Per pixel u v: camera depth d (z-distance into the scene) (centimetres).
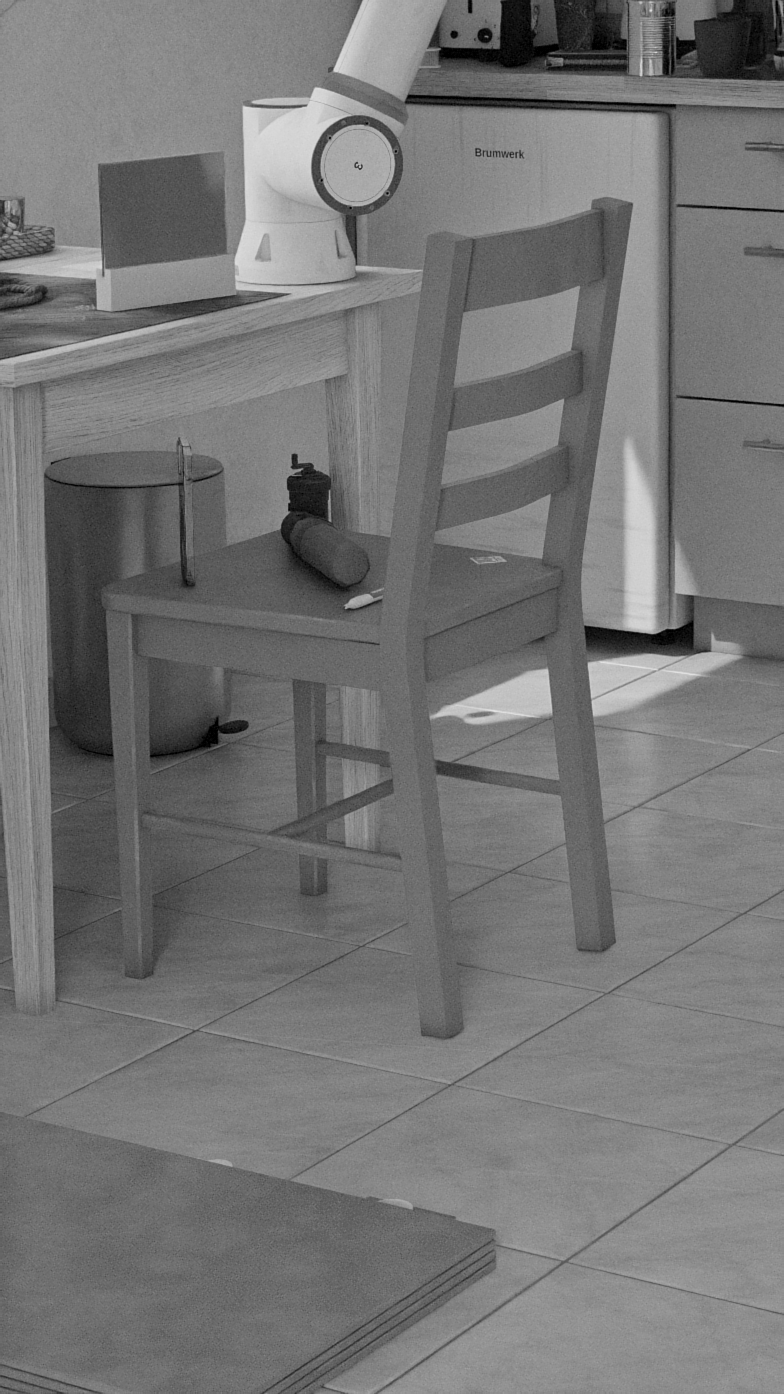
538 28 565.5
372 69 406.7
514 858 447.1
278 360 417.5
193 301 408.5
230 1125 359.7
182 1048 382.0
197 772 489.0
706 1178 343.7
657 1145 352.2
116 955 412.9
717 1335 309.0
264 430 551.0
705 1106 362.3
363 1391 299.5
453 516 376.7
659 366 535.3
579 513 399.7
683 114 525.4
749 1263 323.8
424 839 378.3
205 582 396.5
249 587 393.7
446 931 382.0
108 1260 317.5
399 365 560.0
